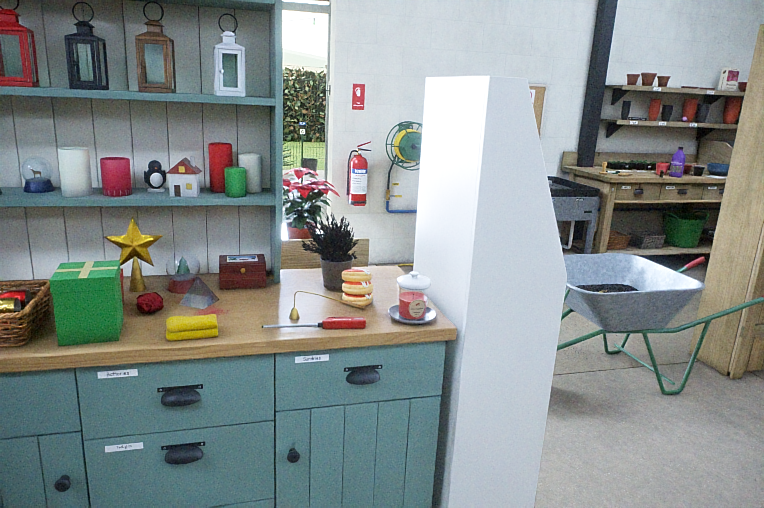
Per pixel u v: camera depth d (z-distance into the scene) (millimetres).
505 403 1601
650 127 5243
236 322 1449
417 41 4468
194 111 1666
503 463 1660
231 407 1400
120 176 1527
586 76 4932
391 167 4657
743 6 5147
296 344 1377
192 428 1395
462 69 4626
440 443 1698
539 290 1525
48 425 1294
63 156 1474
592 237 4537
